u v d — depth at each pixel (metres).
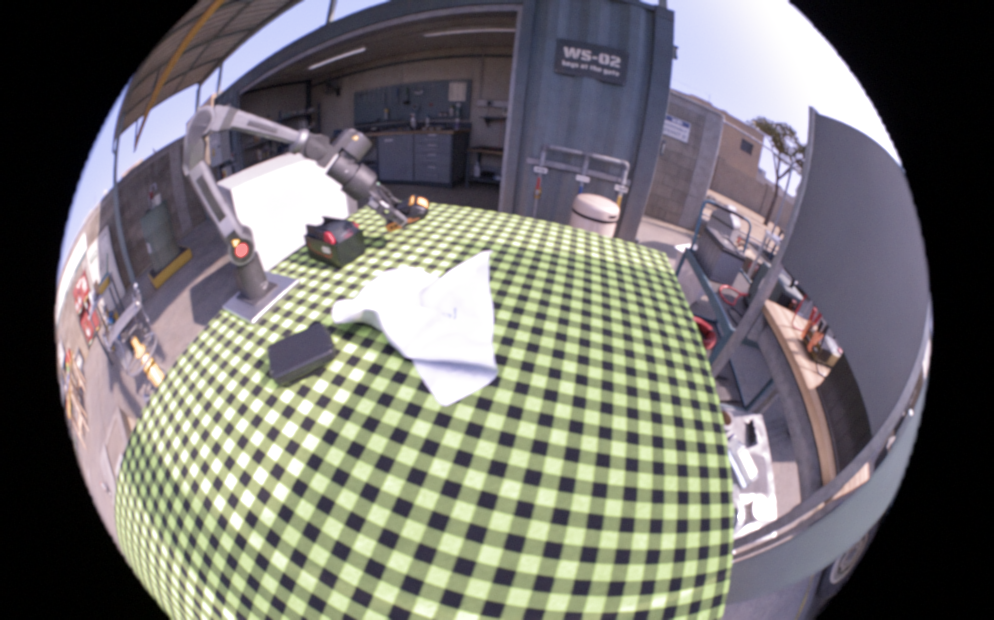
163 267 1.903
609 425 0.356
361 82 3.511
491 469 0.305
